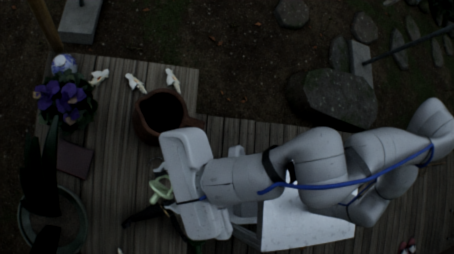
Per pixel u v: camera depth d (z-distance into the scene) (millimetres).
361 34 2610
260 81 2189
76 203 555
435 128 418
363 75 2444
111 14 1900
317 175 331
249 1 2272
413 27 3038
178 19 2054
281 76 2256
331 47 2453
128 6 1948
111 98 744
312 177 335
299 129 1830
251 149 1705
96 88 734
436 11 3342
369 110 2287
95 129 720
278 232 982
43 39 1719
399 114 2698
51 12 1756
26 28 1682
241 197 403
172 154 481
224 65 2115
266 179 375
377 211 735
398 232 2044
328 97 2149
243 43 2192
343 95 2205
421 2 3225
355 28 2593
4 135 1552
